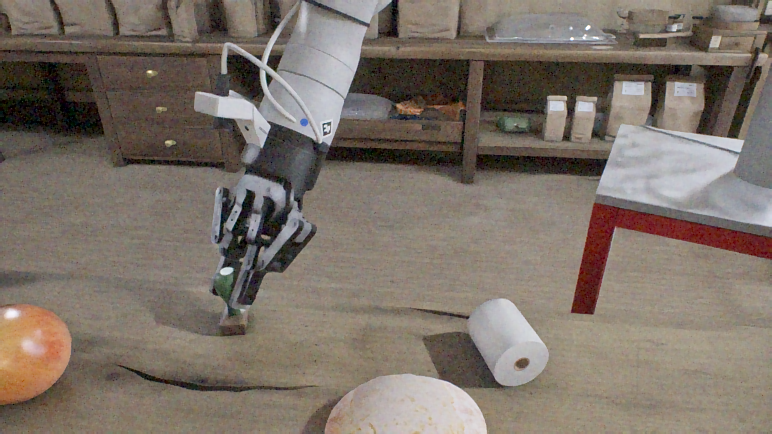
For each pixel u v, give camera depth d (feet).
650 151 2.854
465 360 1.506
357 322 1.658
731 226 2.173
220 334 1.611
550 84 11.094
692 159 2.747
